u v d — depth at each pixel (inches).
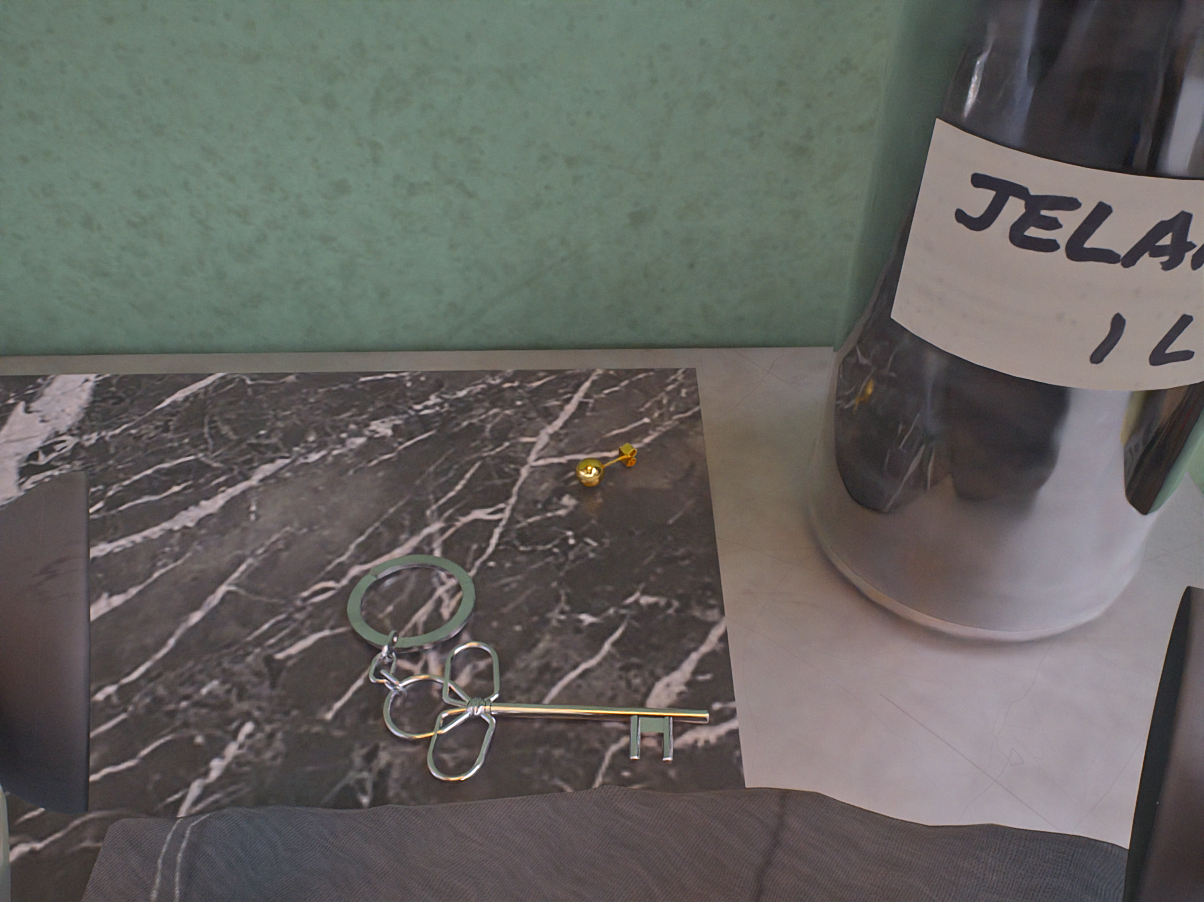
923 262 6.66
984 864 6.61
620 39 9.69
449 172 10.67
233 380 11.49
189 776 7.65
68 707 3.77
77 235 11.18
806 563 9.32
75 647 3.77
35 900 6.94
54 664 3.75
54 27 9.58
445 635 8.48
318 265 11.47
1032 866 6.49
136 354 12.37
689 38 9.69
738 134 10.38
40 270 11.50
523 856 6.91
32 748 3.81
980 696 8.19
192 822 7.20
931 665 8.43
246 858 6.86
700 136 10.39
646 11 9.51
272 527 9.68
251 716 8.06
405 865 6.78
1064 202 5.75
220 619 8.82
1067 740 7.87
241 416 10.99
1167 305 6.01
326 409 11.07
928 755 7.78
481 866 6.83
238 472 10.29
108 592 9.07
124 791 7.56
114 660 8.49
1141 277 5.89
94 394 11.32
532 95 10.08
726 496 10.02
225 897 6.68
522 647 8.55
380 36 9.66
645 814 7.19
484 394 11.24
